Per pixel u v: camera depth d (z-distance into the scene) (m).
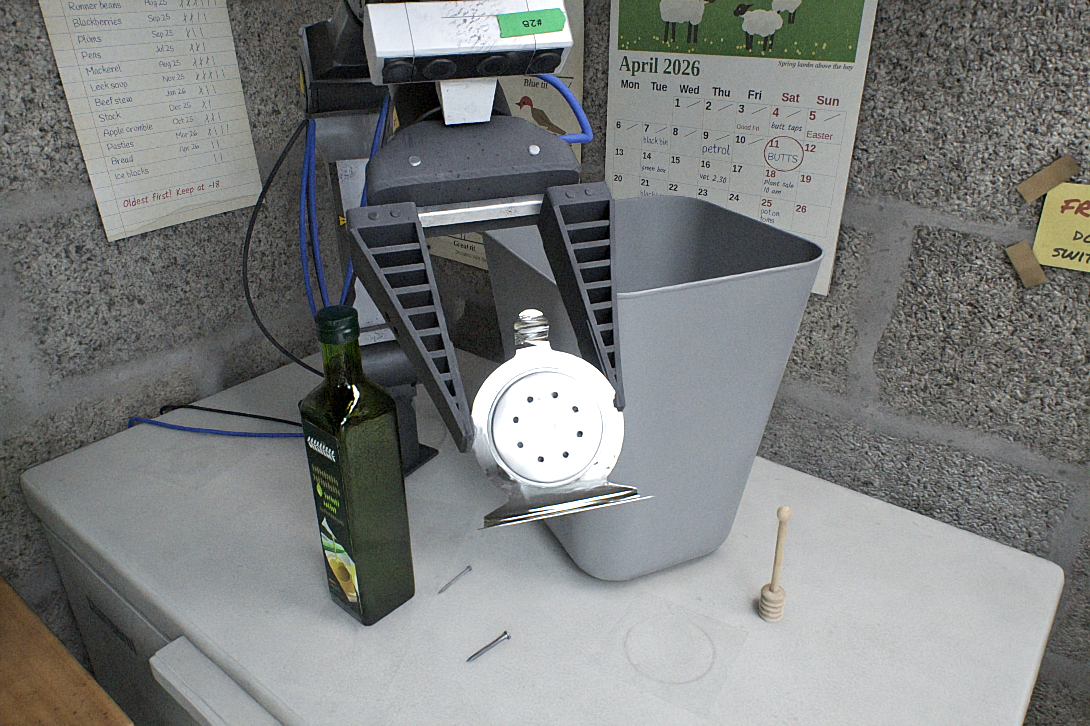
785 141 0.823
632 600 0.681
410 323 0.337
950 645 0.632
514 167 0.376
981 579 0.702
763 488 0.831
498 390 0.337
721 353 0.585
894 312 0.816
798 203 0.836
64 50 0.830
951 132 0.726
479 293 1.208
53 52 0.825
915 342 0.813
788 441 0.951
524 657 0.624
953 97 0.715
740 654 0.625
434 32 0.335
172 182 0.956
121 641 0.842
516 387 0.332
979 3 0.678
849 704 0.581
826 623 0.655
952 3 0.690
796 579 0.704
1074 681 0.829
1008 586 0.693
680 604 0.676
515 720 0.571
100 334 0.941
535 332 0.329
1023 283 0.727
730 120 0.853
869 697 0.587
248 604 0.681
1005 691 0.591
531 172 0.379
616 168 0.967
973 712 0.574
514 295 0.630
